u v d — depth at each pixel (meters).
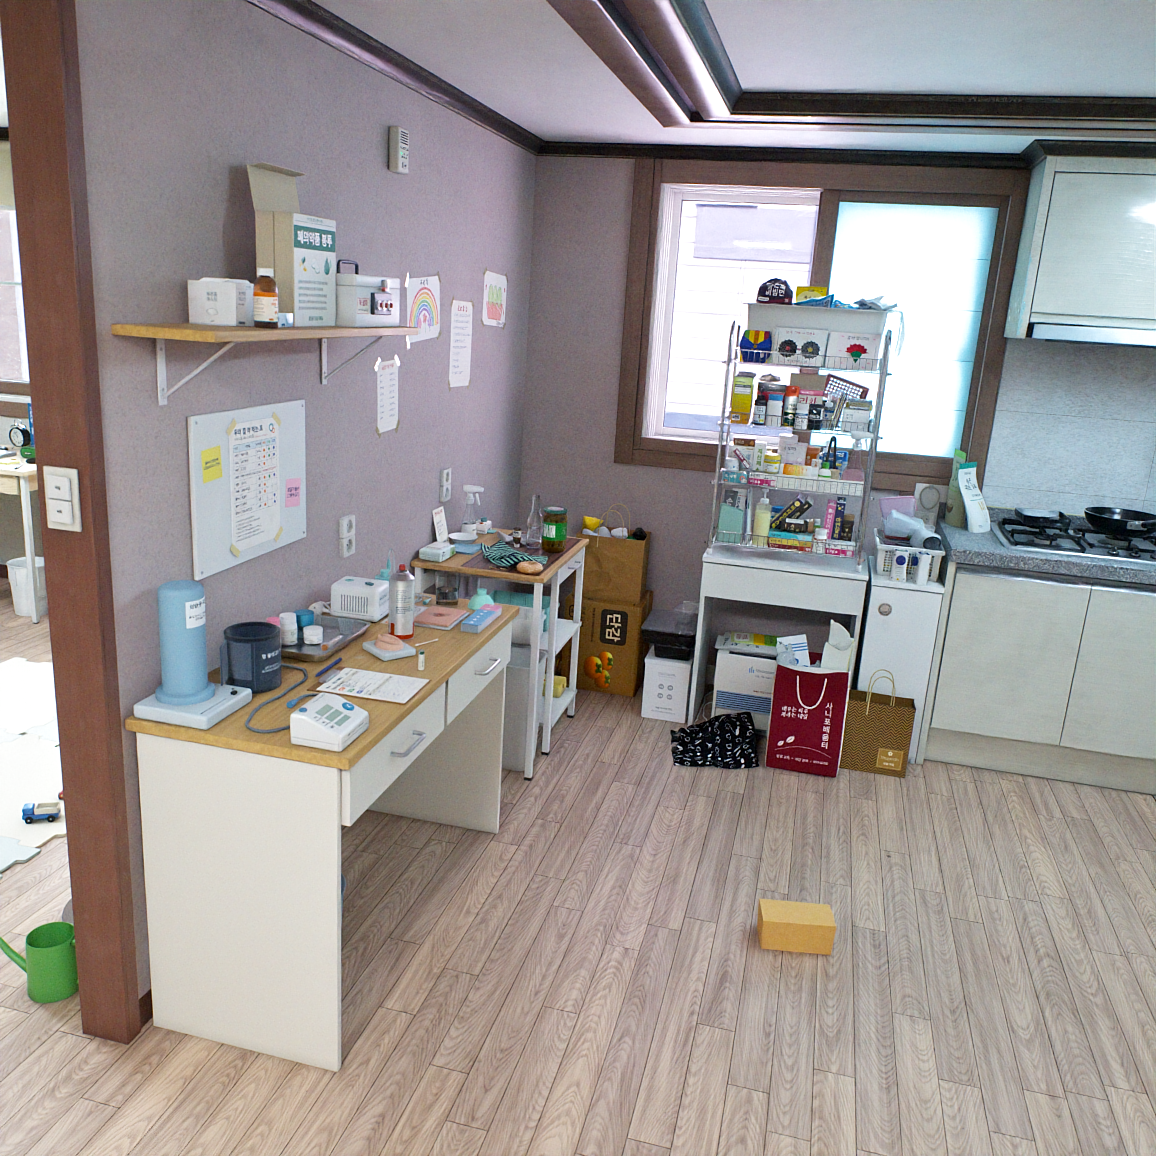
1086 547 3.703
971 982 2.576
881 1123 2.105
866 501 3.678
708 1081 2.191
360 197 2.757
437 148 3.217
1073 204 3.479
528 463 4.531
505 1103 2.096
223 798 2.048
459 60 2.797
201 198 2.088
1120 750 3.632
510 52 2.670
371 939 2.598
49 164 1.724
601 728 3.977
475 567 3.376
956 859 3.166
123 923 2.121
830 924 2.634
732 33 2.543
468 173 3.498
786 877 3.005
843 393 3.682
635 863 3.029
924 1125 2.107
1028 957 2.694
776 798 3.492
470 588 4.066
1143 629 3.513
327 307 2.361
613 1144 2.011
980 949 2.715
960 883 3.031
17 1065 2.116
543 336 4.373
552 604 3.560
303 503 2.631
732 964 2.588
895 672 3.745
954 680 3.718
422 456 3.409
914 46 2.558
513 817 3.253
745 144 3.895
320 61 2.472
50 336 1.806
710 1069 2.226
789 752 3.677
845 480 3.692
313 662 2.423
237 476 2.315
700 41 2.481
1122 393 3.862
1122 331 3.509
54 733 3.618
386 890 2.814
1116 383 3.859
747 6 2.311
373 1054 2.208
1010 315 3.800
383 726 2.091
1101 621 3.541
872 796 3.550
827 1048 2.312
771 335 3.726
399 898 2.781
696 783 3.565
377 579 2.811
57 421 1.846
